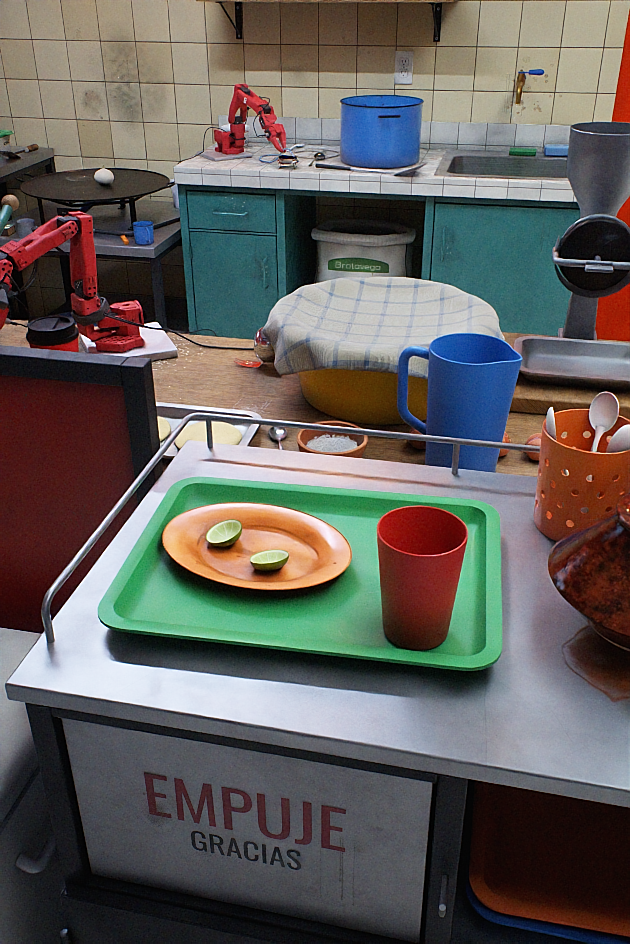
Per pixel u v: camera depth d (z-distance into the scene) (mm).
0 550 1316
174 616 856
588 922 845
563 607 871
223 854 863
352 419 1435
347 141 3211
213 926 889
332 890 853
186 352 1705
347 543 928
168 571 919
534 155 3366
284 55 3509
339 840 815
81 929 939
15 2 3642
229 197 3277
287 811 811
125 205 3785
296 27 3450
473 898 883
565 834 949
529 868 915
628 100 3323
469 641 822
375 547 955
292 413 1472
